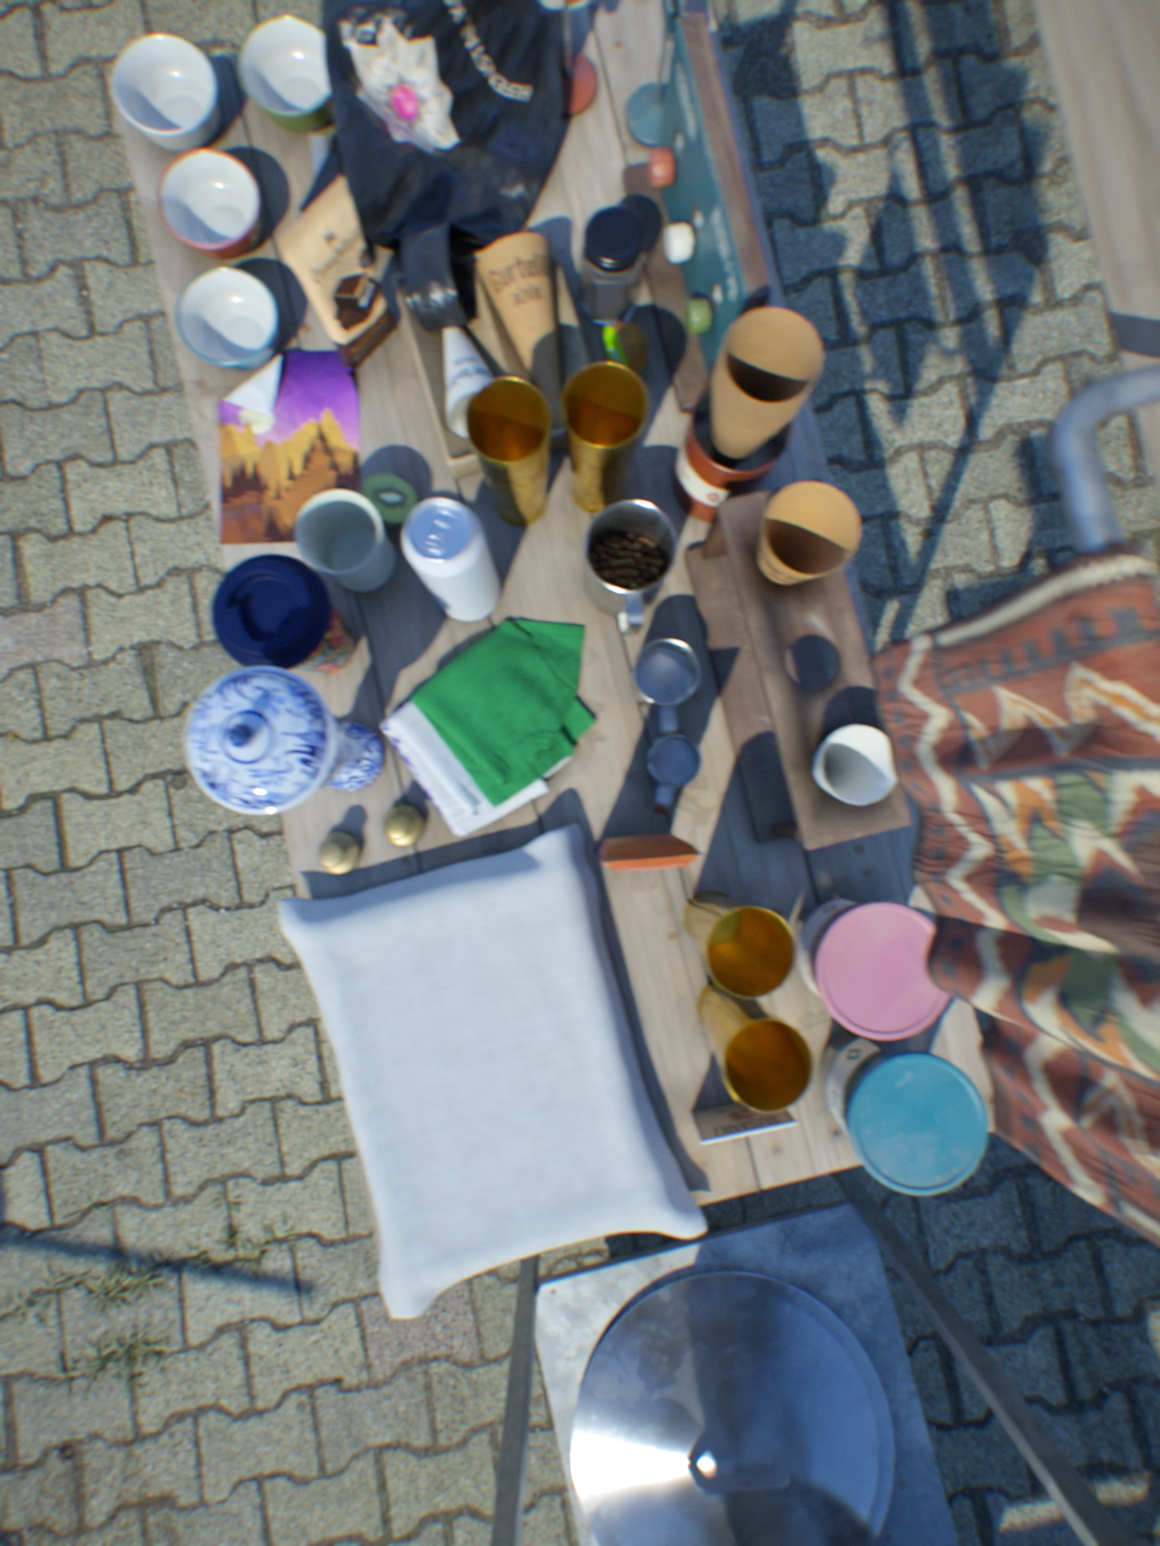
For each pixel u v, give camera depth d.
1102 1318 1.428
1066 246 1.534
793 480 0.744
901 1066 0.613
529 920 0.673
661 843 0.553
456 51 0.724
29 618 1.470
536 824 0.723
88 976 1.436
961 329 1.523
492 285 0.693
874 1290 1.209
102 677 1.466
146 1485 1.392
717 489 0.661
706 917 0.609
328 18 0.684
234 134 0.755
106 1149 1.421
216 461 0.738
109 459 1.489
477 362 0.696
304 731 0.498
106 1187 1.417
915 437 1.510
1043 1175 1.440
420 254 0.676
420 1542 1.392
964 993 0.455
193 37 1.535
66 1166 1.419
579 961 0.669
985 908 0.429
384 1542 1.393
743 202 0.600
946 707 0.428
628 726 0.729
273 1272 1.413
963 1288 1.425
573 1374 1.197
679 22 0.607
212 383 0.742
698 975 0.718
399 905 0.672
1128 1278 1.430
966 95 1.550
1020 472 1.510
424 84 0.720
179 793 1.456
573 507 0.740
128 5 1.537
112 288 1.507
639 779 0.727
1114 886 0.330
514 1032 0.668
